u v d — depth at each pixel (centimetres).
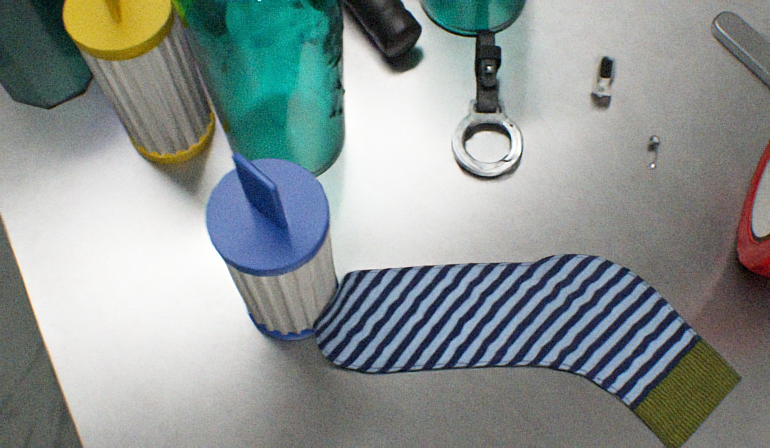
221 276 45.2
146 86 40.9
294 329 42.0
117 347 43.5
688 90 50.3
